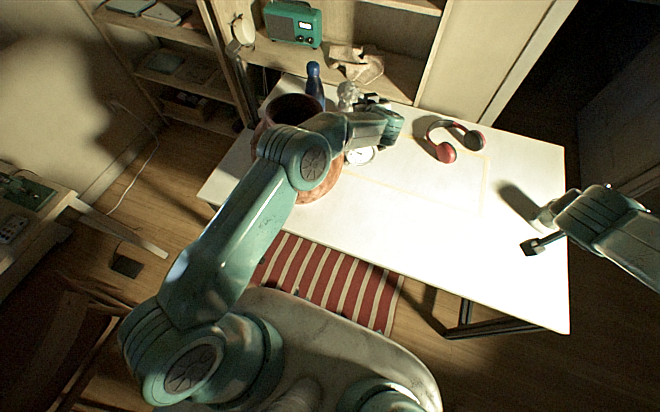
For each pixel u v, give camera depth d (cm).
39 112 141.2
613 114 183.4
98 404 129.7
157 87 199.7
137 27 140.6
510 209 89.9
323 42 135.8
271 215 40.4
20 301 108.8
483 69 126.3
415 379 51.1
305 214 88.6
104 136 175.5
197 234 171.3
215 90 167.7
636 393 133.0
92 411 128.4
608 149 175.5
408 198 91.6
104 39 158.3
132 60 176.9
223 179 94.8
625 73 183.0
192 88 168.5
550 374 136.6
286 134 41.6
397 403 41.0
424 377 51.8
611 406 130.5
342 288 155.3
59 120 150.3
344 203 90.6
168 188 187.3
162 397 34.1
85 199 176.0
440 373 136.5
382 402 42.3
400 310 150.6
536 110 225.4
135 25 141.4
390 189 93.3
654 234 26.0
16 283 149.7
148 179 190.8
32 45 130.8
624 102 177.3
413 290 155.7
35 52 132.6
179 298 35.4
